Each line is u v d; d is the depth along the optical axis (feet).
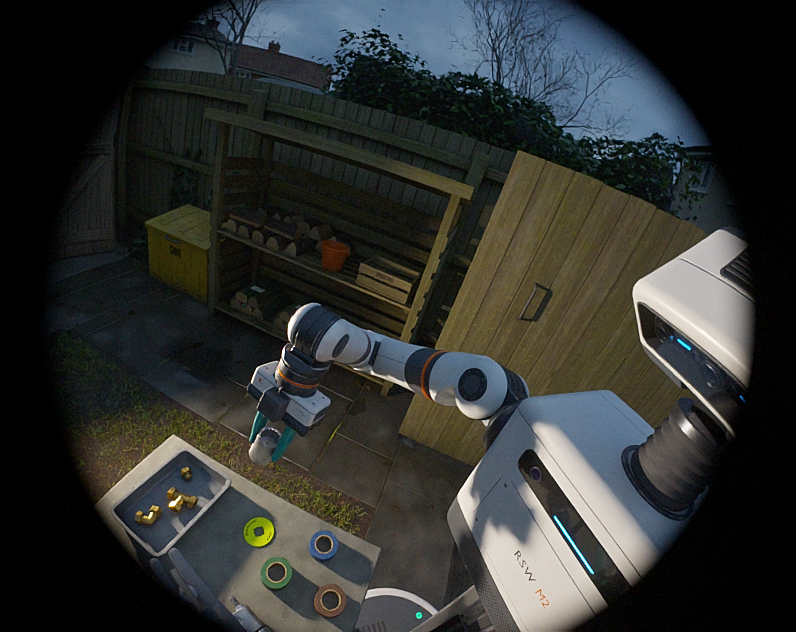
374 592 3.278
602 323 4.425
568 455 0.929
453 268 8.233
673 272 0.749
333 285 8.765
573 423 1.039
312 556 2.006
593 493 0.828
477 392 1.415
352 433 6.266
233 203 7.372
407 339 6.677
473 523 1.268
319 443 5.841
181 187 9.563
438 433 6.080
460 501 1.377
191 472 2.191
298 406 1.374
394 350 2.039
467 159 7.036
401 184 7.778
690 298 0.667
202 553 1.791
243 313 8.008
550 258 4.302
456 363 1.602
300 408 1.372
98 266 8.244
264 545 1.980
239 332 7.870
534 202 4.090
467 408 1.449
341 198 8.353
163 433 4.880
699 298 0.651
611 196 3.783
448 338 5.225
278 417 1.365
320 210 8.480
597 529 0.792
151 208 10.376
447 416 5.858
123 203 10.357
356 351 1.739
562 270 4.318
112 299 7.291
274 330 7.799
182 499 1.979
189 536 1.849
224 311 7.882
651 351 0.888
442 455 6.448
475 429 5.797
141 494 1.927
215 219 6.877
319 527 2.210
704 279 0.675
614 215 3.856
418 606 3.255
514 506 1.076
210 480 2.230
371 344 2.095
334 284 8.744
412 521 5.028
